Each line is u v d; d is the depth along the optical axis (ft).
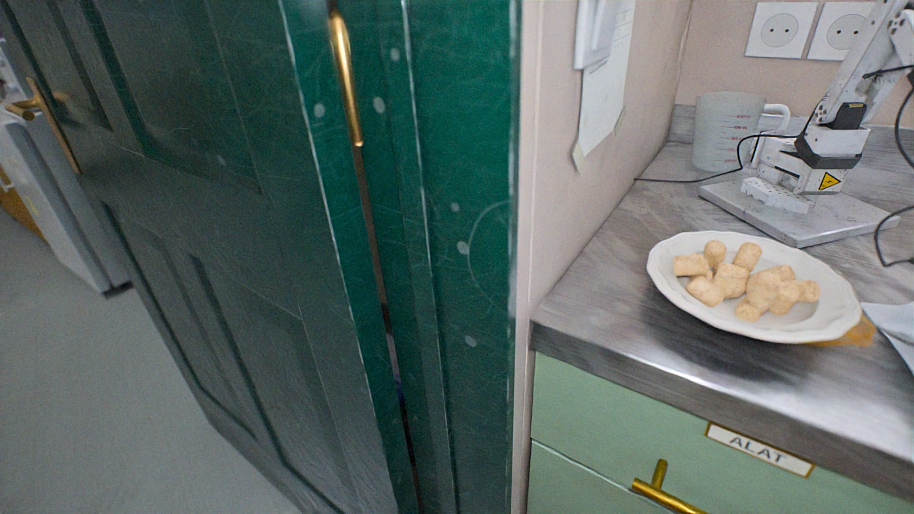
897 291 1.434
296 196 1.359
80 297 6.764
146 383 5.165
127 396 5.005
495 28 0.908
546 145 1.230
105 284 6.616
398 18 1.003
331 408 2.056
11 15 2.402
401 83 1.085
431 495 2.233
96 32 1.755
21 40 2.470
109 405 4.901
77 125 2.547
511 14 0.876
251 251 1.776
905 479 0.971
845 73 1.507
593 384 1.471
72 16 1.811
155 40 1.473
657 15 1.888
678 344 1.285
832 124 1.623
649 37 1.868
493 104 0.993
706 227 1.859
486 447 1.704
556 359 1.516
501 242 1.171
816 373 1.164
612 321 1.386
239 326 2.370
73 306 6.568
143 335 5.918
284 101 1.171
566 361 1.415
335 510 3.006
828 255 1.635
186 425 4.628
